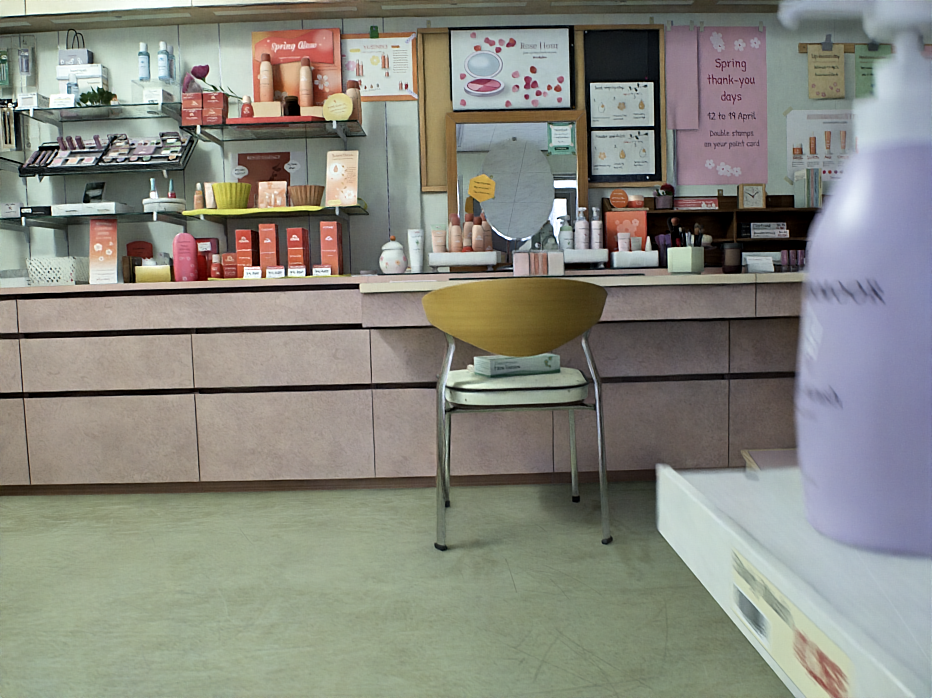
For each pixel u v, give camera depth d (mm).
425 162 2953
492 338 2004
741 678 1350
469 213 2779
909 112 252
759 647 249
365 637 1562
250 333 2659
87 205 2704
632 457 2711
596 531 2198
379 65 2920
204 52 2913
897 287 243
